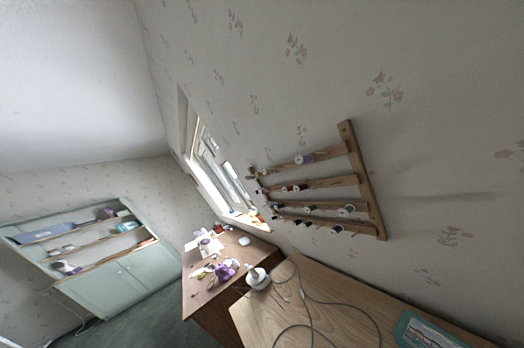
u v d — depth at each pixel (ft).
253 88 1.229
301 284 1.860
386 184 0.915
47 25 1.774
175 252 7.193
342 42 0.690
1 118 2.806
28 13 1.639
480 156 0.595
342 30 0.668
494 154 0.569
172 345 3.644
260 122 1.408
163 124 4.674
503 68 0.464
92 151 5.045
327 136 1.009
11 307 4.705
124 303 5.531
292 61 0.893
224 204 6.415
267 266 3.028
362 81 0.719
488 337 1.016
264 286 1.973
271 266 3.092
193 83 1.881
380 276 1.452
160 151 6.916
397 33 0.568
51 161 4.894
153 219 7.051
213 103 1.815
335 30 0.684
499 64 0.465
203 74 1.617
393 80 0.645
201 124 3.540
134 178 6.733
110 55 2.296
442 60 0.532
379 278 1.480
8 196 4.806
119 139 4.800
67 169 5.580
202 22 1.212
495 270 0.774
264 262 2.990
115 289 5.407
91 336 4.760
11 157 4.059
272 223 2.775
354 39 0.657
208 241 3.807
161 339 3.899
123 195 6.471
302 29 0.769
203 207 8.479
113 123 3.922
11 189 4.847
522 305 0.778
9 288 4.707
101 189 6.081
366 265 1.508
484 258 0.778
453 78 0.537
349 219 1.308
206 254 3.969
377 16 0.578
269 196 2.198
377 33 0.602
